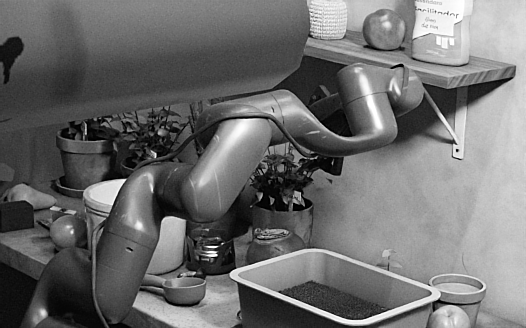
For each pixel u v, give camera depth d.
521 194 2.512
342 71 2.220
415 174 2.700
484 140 2.556
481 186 2.580
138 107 0.286
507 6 2.467
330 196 2.892
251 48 0.292
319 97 2.458
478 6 2.516
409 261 2.751
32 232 2.974
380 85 2.218
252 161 2.041
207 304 2.599
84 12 0.262
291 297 2.468
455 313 2.395
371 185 2.796
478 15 2.519
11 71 0.252
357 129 2.208
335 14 2.636
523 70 2.463
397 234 2.764
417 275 2.740
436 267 2.699
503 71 2.448
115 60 0.268
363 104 2.201
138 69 0.273
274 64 0.299
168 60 0.277
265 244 2.648
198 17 0.280
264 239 2.659
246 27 0.288
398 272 2.779
